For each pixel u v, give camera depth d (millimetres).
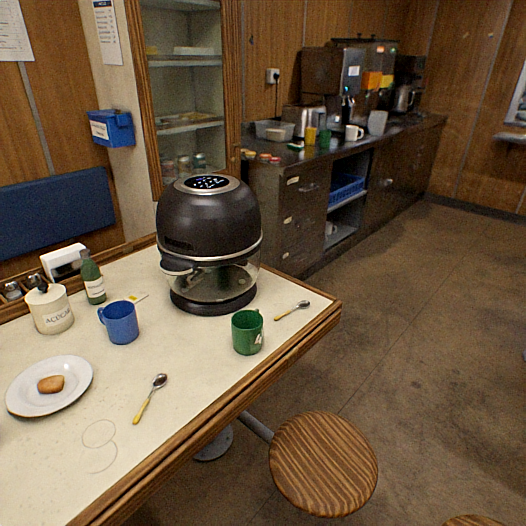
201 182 957
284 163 1865
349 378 1811
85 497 607
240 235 922
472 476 1401
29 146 1458
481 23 3119
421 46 3473
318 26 2534
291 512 1275
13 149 1420
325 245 2646
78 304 1058
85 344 918
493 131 3360
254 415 1613
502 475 1407
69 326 967
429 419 1616
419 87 3421
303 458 987
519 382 1813
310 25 2468
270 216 1984
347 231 2860
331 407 1660
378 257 2882
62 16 1390
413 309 2311
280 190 1886
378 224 3296
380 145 2624
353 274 2654
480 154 3500
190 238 889
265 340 950
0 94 1330
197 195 886
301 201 2078
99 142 1496
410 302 2375
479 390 1763
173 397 787
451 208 3842
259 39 2173
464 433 1560
